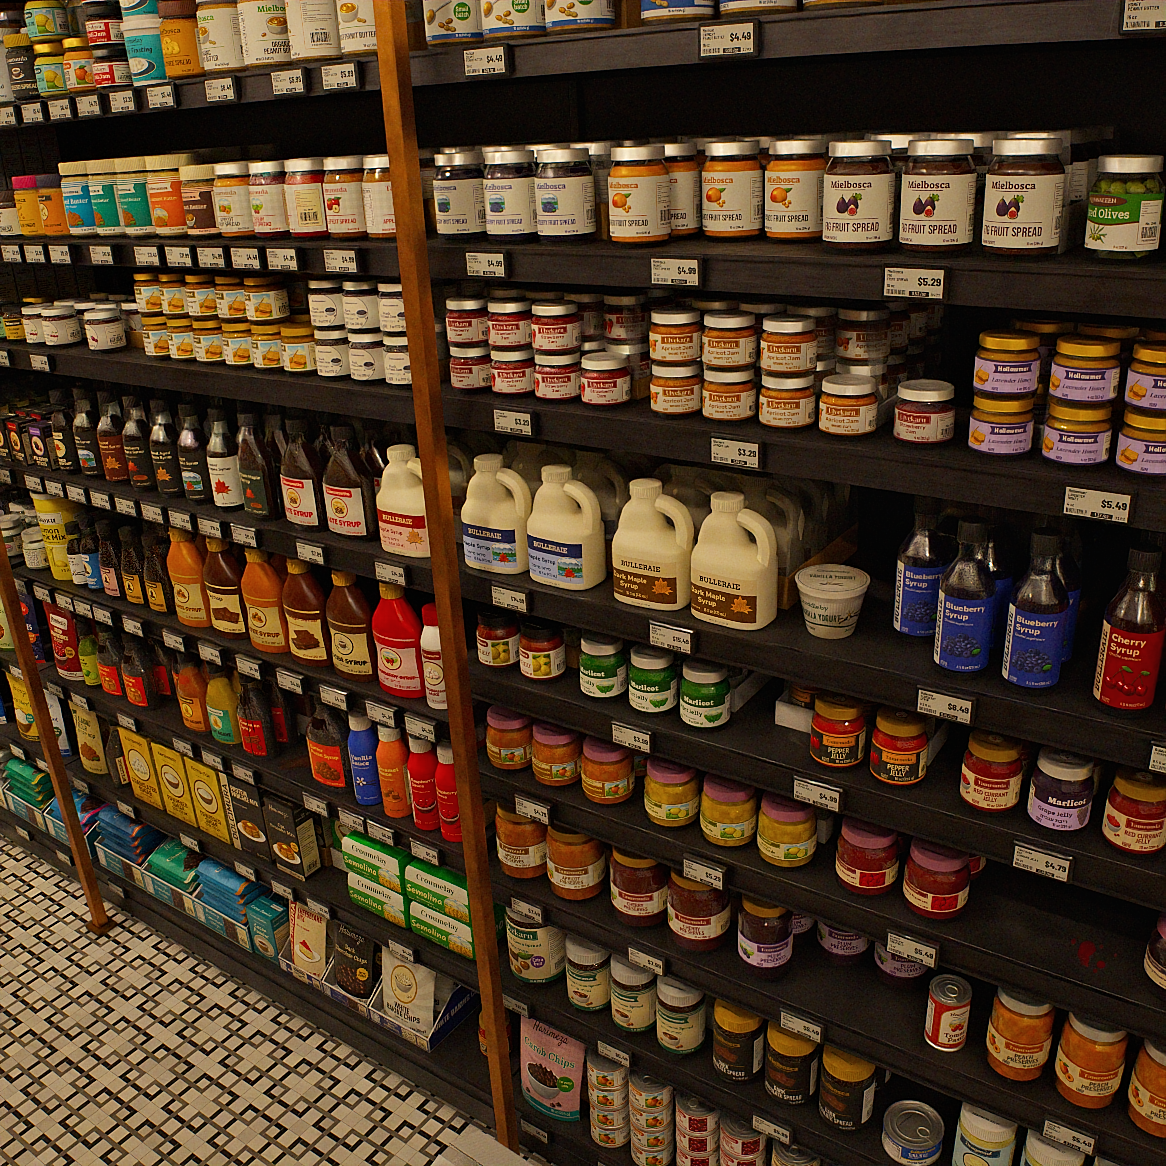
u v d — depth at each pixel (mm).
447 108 1851
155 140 2309
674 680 1520
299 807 2166
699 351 1317
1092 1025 1301
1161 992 1223
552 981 1906
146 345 1897
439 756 1833
